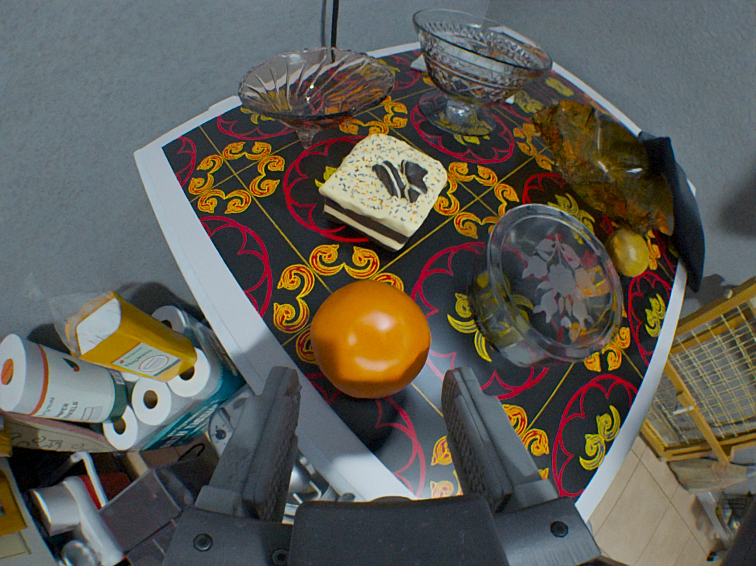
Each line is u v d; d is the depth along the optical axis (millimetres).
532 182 293
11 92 112
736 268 397
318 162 265
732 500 494
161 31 218
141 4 171
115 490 450
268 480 71
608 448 182
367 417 181
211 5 235
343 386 154
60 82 161
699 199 424
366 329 156
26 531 140
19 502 168
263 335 197
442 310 218
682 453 669
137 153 255
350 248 230
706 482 575
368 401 185
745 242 355
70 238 302
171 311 553
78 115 208
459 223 254
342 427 179
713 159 352
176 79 285
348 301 160
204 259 215
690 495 692
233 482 66
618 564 302
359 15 391
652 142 275
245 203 237
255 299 204
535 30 502
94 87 203
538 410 193
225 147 264
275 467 85
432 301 220
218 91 349
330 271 220
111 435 415
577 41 449
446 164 284
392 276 225
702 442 569
